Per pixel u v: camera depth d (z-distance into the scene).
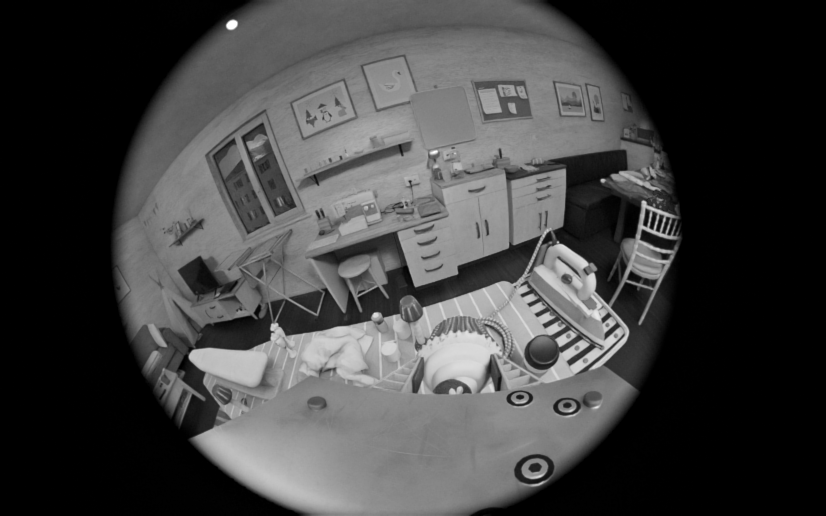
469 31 1.133
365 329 0.537
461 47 1.239
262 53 0.807
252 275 1.660
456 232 1.715
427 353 0.130
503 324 0.399
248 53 0.712
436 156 1.586
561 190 1.596
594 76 1.165
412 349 0.441
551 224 1.779
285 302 2.352
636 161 1.427
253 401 0.358
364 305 1.938
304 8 0.537
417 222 1.480
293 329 1.868
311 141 1.610
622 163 1.635
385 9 0.781
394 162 1.785
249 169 1.673
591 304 0.290
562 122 1.585
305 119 1.494
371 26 0.994
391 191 1.916
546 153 1.783
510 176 1.547
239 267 1.527
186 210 1.688
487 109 1.554
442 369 0.113
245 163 1.635
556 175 1.518
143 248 1.580
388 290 2.037
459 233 1.722
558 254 0.385
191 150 1.367
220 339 1.931
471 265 1.974
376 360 0.438
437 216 1.469
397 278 2.086
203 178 1.564
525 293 1.433
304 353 0.403
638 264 0.623
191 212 1.716
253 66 0.904
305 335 0.567
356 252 2.201
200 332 2.165
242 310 2.124
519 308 0.433
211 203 1.722
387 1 0.683
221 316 2.023
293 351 0.503
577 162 1.679
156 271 1.670
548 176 1.500
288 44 0.862
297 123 1.494
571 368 0.261
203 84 0.687
